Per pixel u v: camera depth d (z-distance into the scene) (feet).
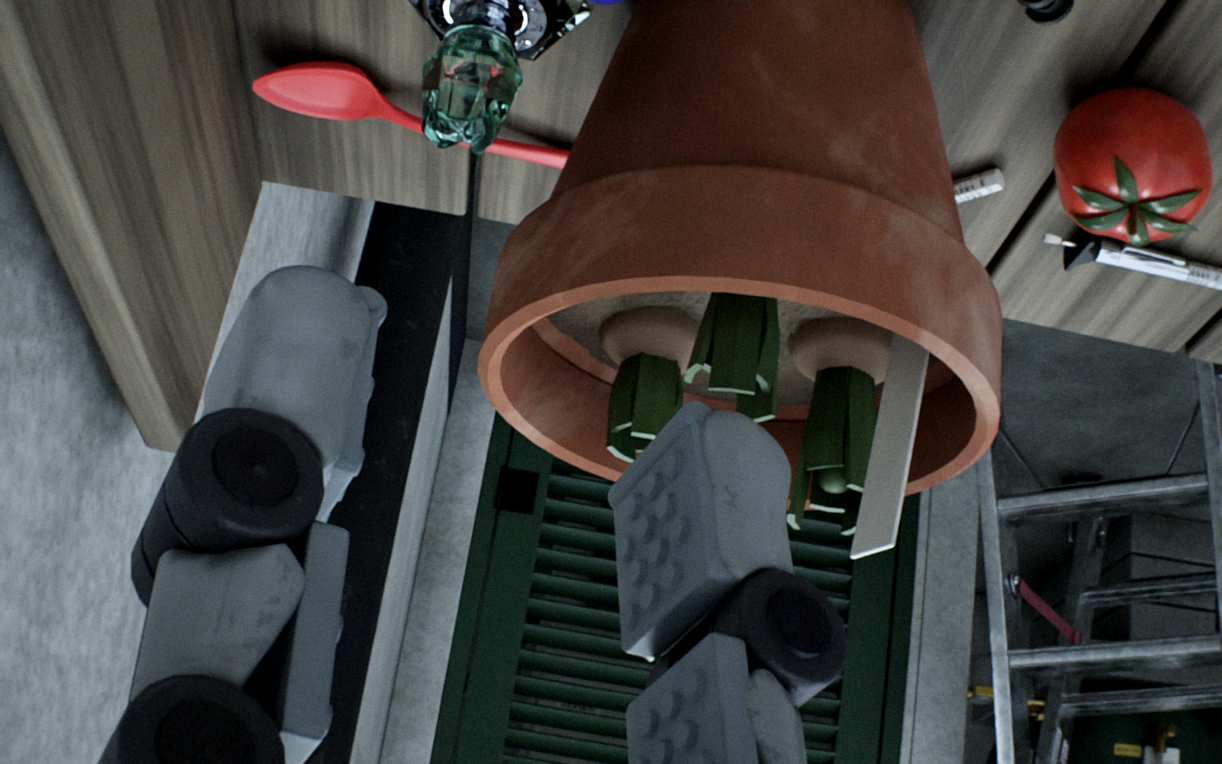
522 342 1.452
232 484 0.370
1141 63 1.484
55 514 1.591
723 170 1.181
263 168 1.969
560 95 1.721
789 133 1.235
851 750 7.956
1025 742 7.454
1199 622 9.311
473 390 8.631
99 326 1.489
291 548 0.384
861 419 1.359
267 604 0.357
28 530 1.503
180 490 0.369
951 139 1.670
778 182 1.171
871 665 8.178
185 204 1.604
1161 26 1.430
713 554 0.449
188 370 1.761
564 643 8.128
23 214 1.333
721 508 0.461
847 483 1.320
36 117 1.123
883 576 8.414
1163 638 6.946
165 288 1.585
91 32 1.176
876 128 1.273
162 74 1.411
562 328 1.489
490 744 7.776
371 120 1.824
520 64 1.676
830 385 1.380
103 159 1.281
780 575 0.453
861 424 1.356
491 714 7.847
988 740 11.167
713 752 0.408
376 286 3.240
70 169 1.202
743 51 1.303
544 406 1.490
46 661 1.630
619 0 1.063
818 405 1.377
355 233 3.581
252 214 1.965
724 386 1.212
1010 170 1.704
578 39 1.617
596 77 1.677
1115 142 1.452
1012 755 7.286
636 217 1.187
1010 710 7.322
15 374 1.390
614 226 1.194
